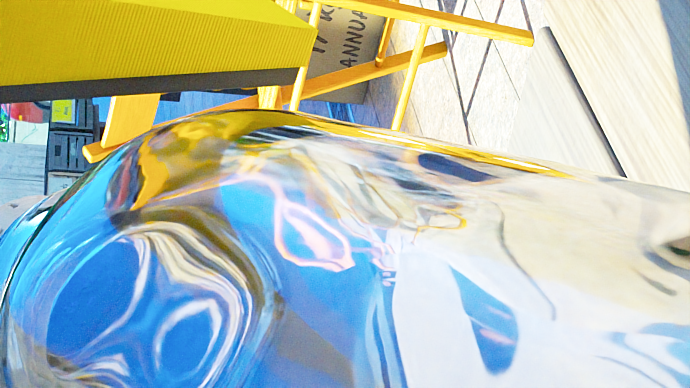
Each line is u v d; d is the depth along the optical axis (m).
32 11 0.109
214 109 3.357
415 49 3.098
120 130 3.185
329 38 4.325
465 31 3.050
